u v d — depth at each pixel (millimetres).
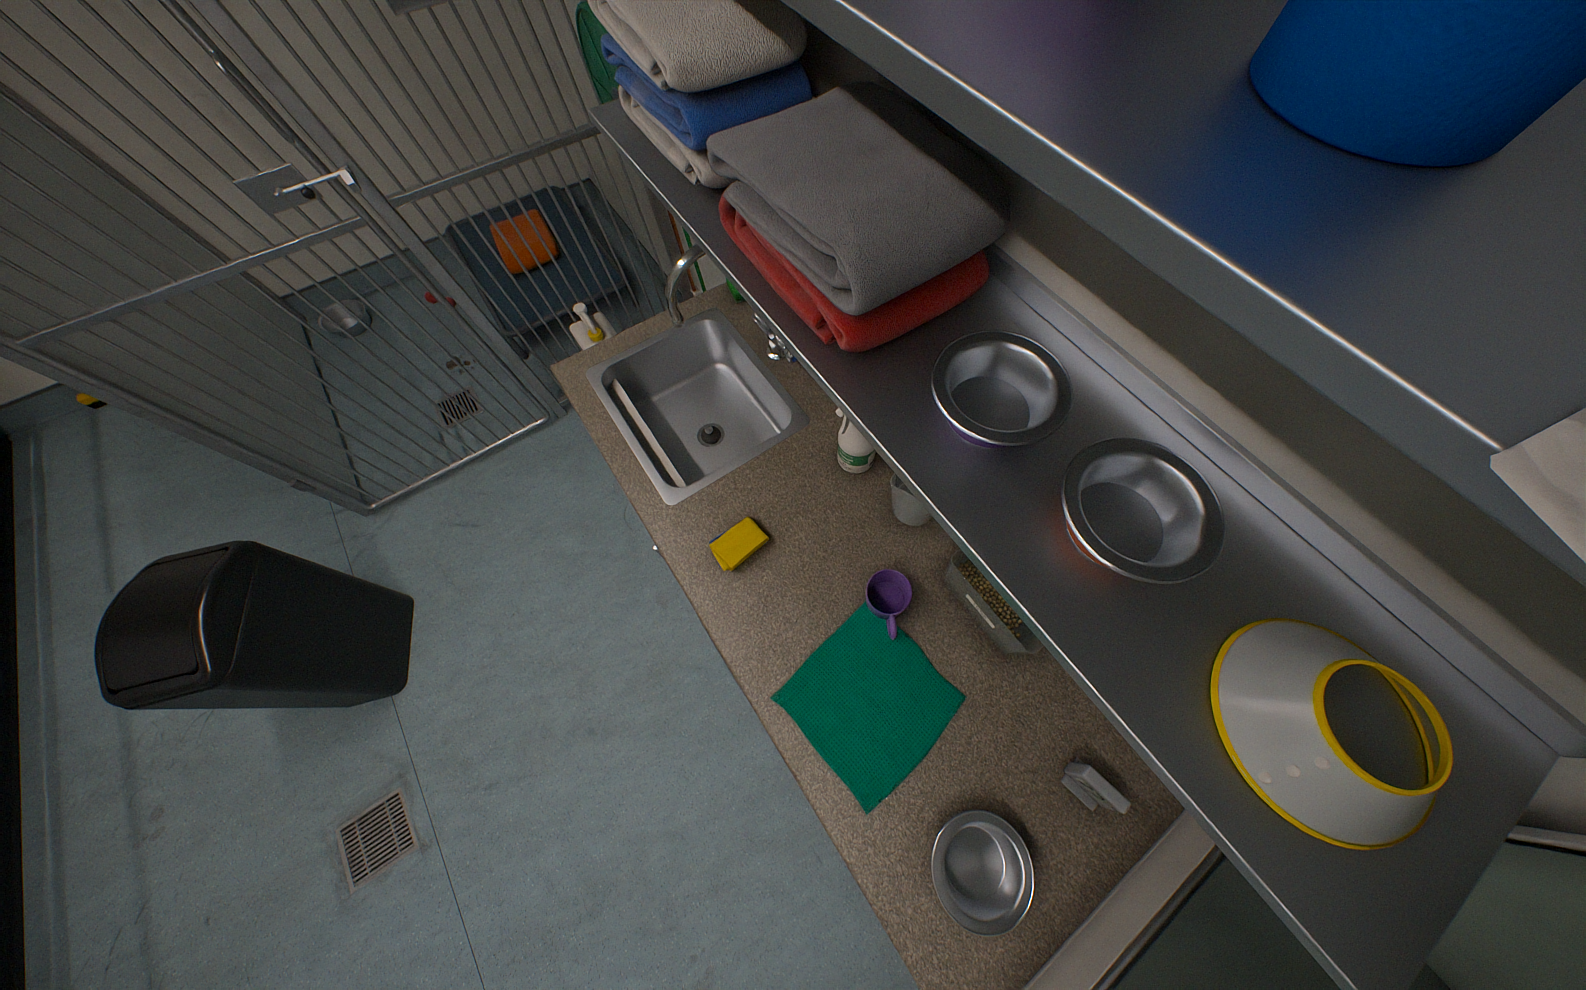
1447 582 423
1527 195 194
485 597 1822
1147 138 208
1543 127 214
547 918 1429
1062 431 547
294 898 1442
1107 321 558
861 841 759
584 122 2093
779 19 600
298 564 1406
